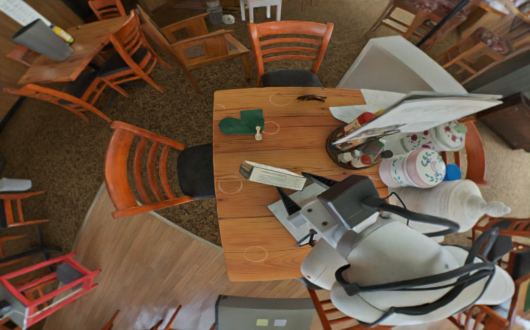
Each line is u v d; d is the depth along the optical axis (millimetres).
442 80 634
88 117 1394
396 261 97
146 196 574
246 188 536
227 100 589
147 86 1448
